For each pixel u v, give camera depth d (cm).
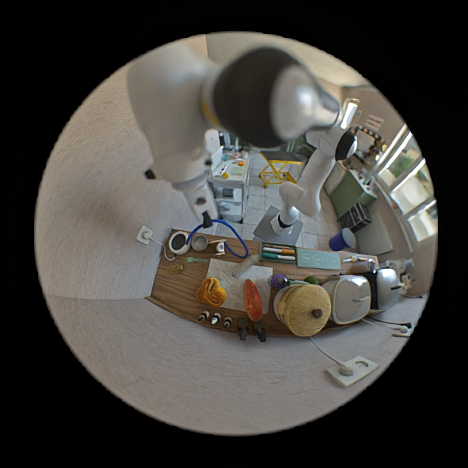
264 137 6.6
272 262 52.1
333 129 15.3
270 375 11.7
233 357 18.9
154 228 48.8
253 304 36.4
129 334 13.1
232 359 17.9
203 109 7.1
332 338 22.2
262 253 54.2
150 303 38.2
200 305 43.9
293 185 46.0
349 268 45.4
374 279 28.3
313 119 5.8
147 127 5.8
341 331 24.9
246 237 152.0
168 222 60.1
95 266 17.6
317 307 24.8
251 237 151.7
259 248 55.8
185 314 40.3
